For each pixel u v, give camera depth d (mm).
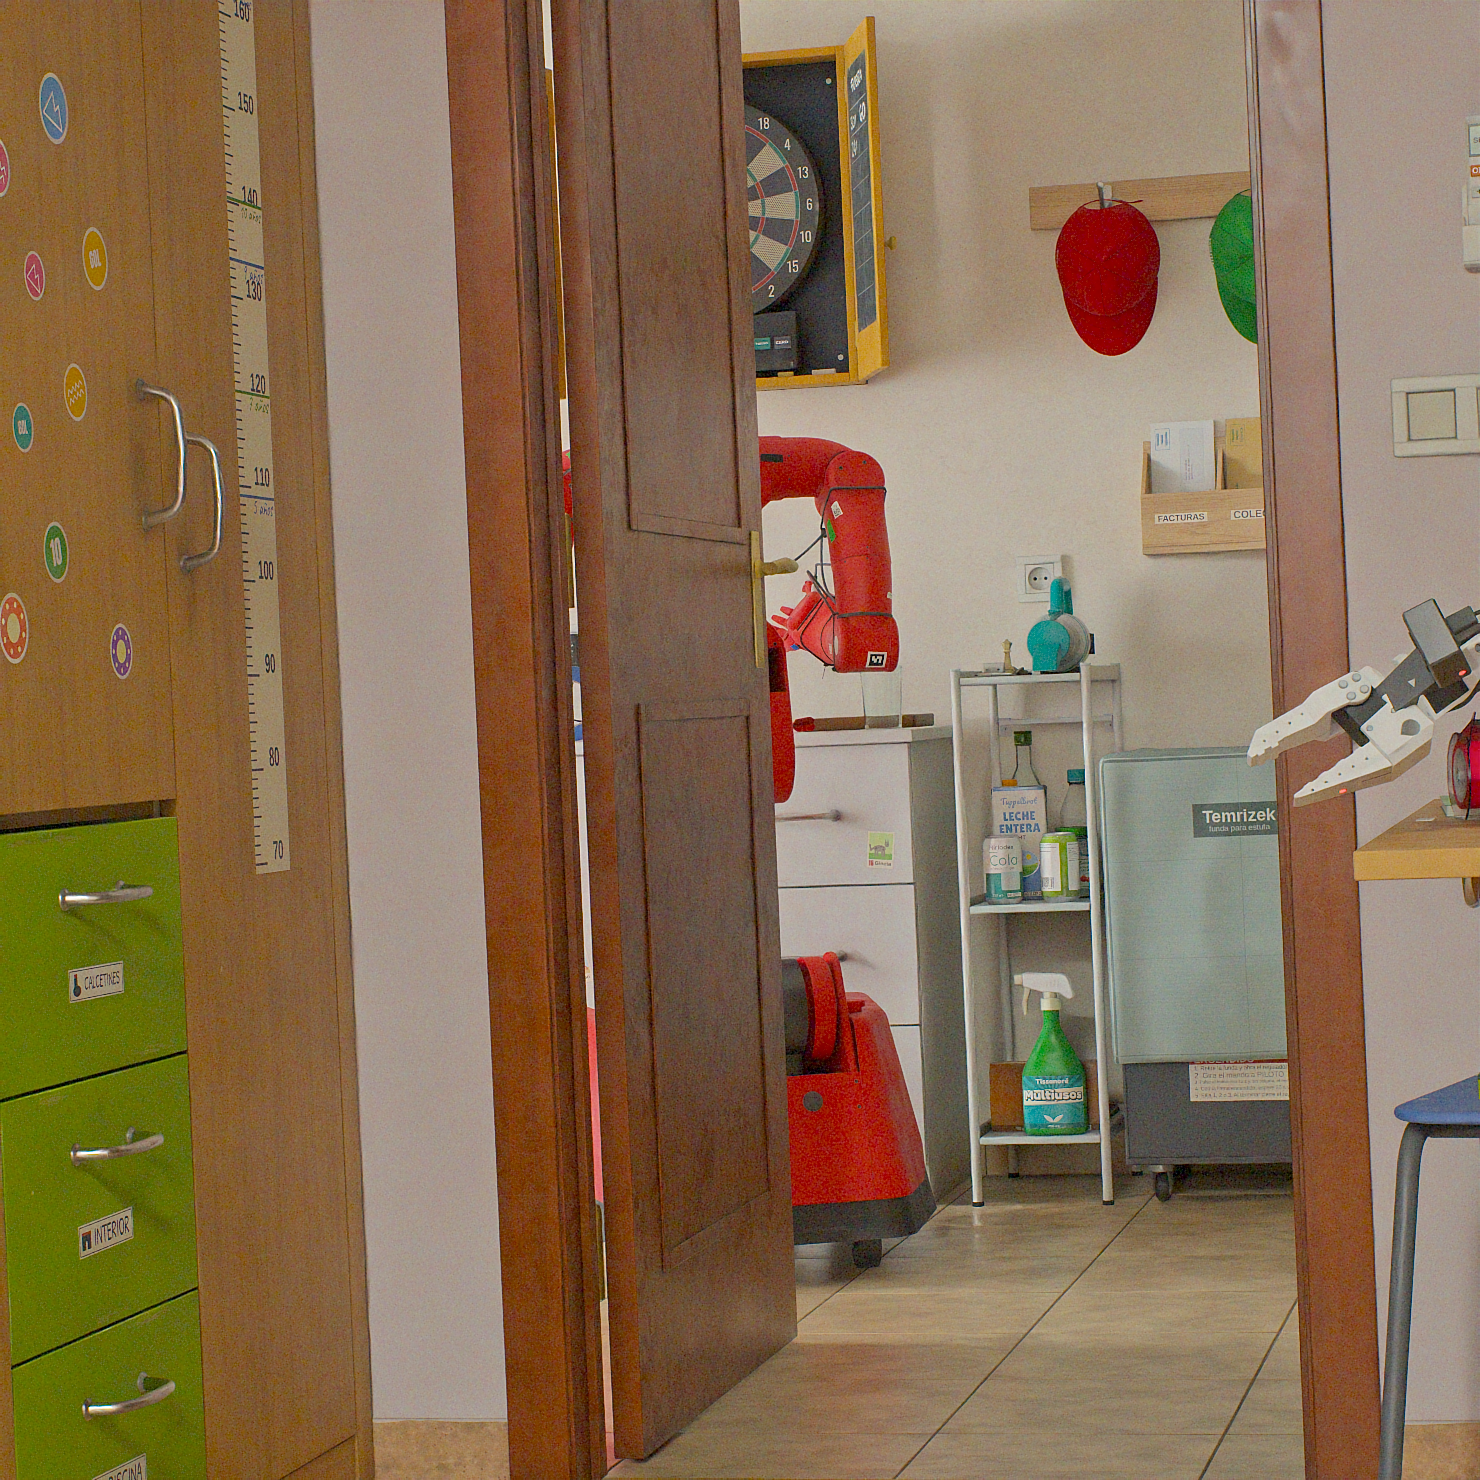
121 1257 3497
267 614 3935
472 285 4101
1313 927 3901
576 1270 4140
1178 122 6519
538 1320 4107
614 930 4222
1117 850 6124
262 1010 3876
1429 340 3870
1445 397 3855
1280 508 3900
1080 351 6567
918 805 6297
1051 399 6581
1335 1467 3908
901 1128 5628
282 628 3978
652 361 4460
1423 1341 3893
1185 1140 6128
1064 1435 4297
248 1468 3787
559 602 4150
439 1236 4142
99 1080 3464
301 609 4037
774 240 6642
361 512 4145
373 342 4138
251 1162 3829
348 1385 4083
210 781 3761
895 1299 5317
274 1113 3898
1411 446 3866
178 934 3664
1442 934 3879
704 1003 4579
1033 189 6561
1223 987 6087
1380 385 3883
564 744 4152
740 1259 4704
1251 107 3961
